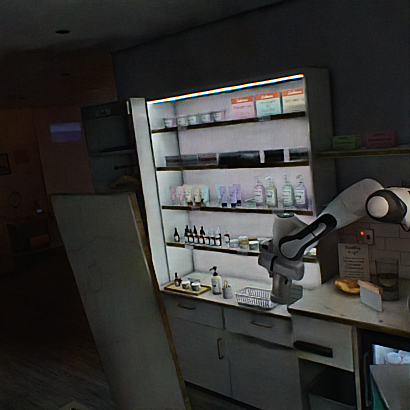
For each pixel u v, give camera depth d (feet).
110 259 4.253
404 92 7.241
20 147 22.875
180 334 9.885
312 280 8.972
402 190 4.590
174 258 10.512
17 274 21.368
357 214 4.956
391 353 6.709
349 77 7.753
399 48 7.159
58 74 13.905
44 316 15.647
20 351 13.101
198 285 9.606
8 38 8.899
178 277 10.627
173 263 10.492
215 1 7.836
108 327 4.719
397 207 4.394
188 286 9.788
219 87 8.471
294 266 5.823
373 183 4.827
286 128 8.667
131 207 3.796
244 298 8.760
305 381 7.455
